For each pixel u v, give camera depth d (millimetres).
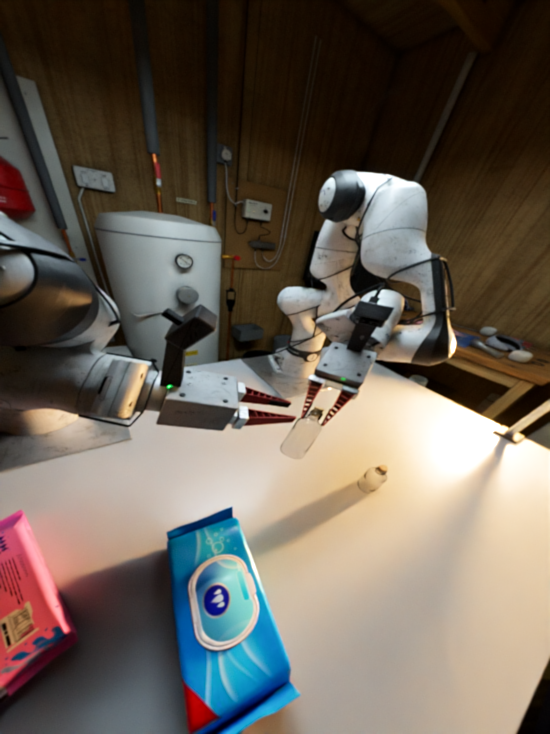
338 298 710
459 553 435
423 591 380
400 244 435
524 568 425
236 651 268
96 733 246
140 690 271
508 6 1066
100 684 272
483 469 619
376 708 278
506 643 337
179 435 608
